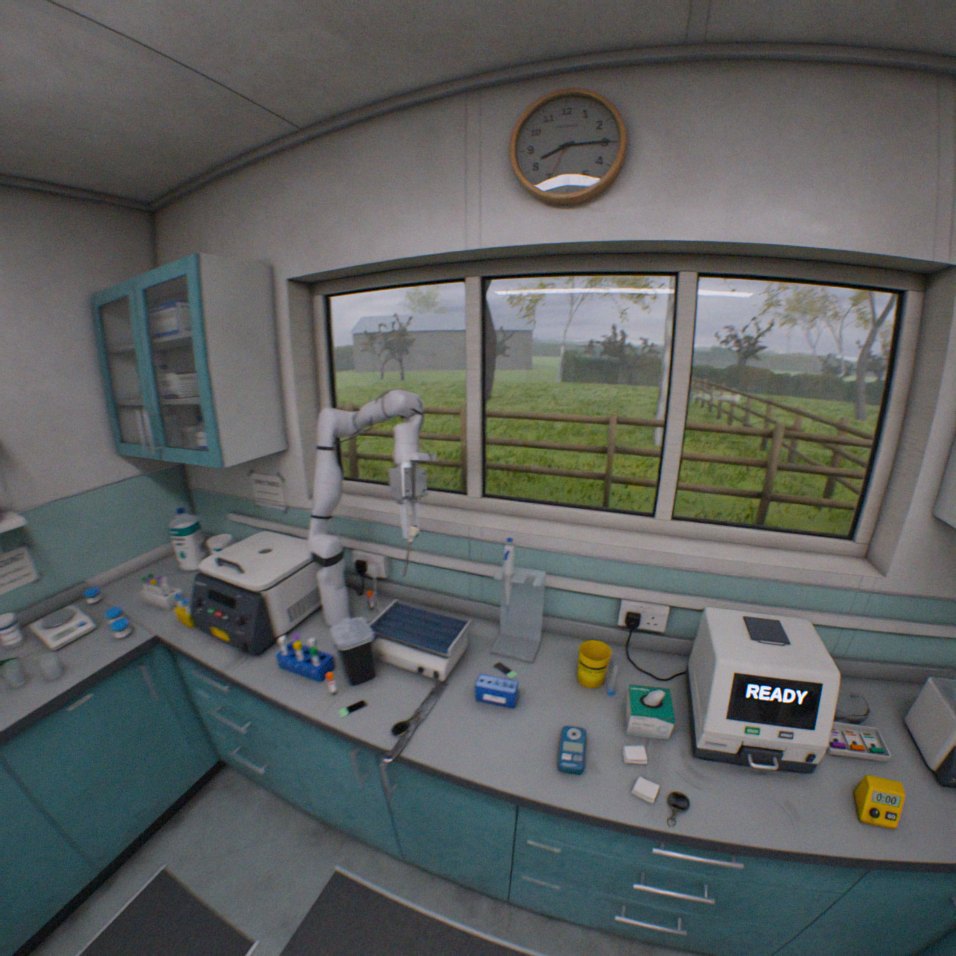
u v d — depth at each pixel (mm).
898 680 937
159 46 595
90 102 699
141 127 872
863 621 941
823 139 672
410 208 1073
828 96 632
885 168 640
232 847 1235
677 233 868
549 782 798
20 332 1065
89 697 1001
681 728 913
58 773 876
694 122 764
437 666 1094
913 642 910
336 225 1167
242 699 1169
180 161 1121
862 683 960
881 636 945
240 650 1184
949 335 693
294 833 1333
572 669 1149
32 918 697
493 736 925
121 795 1064
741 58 667
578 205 925
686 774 786
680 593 1141
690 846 655
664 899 797
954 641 858
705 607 1007
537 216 968
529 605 1339
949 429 748
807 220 749
